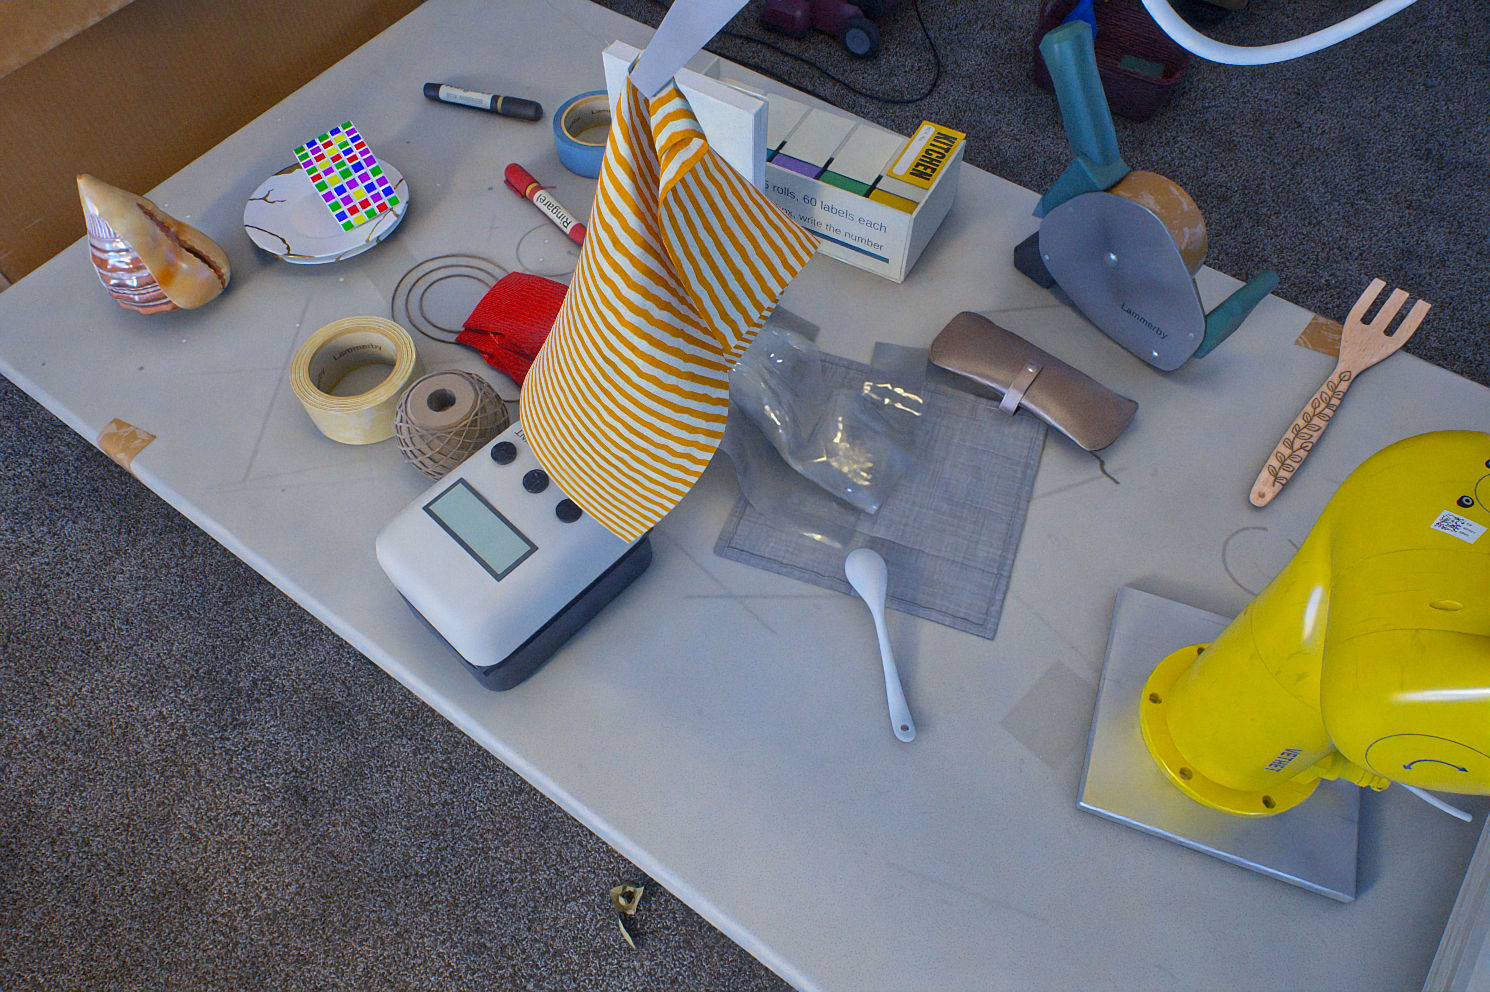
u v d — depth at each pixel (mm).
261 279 984
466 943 1350
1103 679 740
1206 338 840
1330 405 867
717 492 845
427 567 685
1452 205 2058
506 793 1460
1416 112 2213
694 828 699
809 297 960
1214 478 844
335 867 1405
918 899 673
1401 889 671
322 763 1482
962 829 696
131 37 1028
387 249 1003
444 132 1096
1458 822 693
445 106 1120
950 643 770
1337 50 2335
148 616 1615
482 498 713
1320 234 2028
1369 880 674
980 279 968
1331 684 455
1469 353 1853
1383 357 901
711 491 846
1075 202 862
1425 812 697
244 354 934
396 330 883
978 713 740
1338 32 309
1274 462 834
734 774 719
